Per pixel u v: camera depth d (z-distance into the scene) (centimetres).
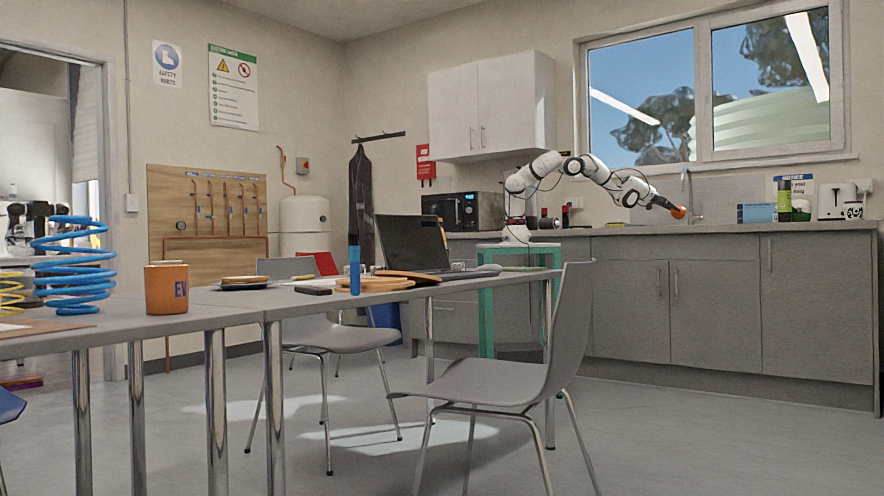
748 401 301.3
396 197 510.8
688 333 316.2
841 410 282.0
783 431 254.9
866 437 245.2
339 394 333.7
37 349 87.2
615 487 202.1
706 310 310.6
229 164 446.3
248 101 459.0
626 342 336.1
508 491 200.8
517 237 319.7
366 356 442.0
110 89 375.7
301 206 456.6
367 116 528.7
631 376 341.4
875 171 314.0
